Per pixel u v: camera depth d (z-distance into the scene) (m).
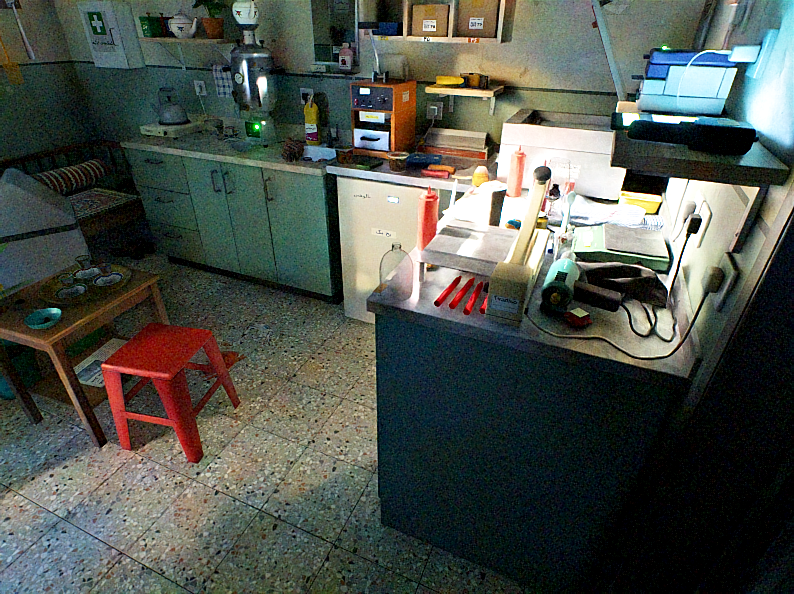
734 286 0.769
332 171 2.098
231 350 2.351
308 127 2.590
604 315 1.043
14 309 1.664
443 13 1.931
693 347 0.865
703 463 0.838
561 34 1.978
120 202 3.001
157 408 1.998
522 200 1.678
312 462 1.762
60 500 1.613
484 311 1.037
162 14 2.665
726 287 0.782
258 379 2.165
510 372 1.025
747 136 0.699
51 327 1.565
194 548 1.472
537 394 1.024
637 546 1.004
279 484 1.681
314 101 2.600
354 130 2.179
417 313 1.050
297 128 2.707
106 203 2.982
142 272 1.922
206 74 2.807
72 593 1.354
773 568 0.864
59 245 2.177
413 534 1.500
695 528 0.916
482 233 1.274
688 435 0.823
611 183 1.662
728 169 0.681
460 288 1.142
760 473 0.802
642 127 0.770
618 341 0.959
